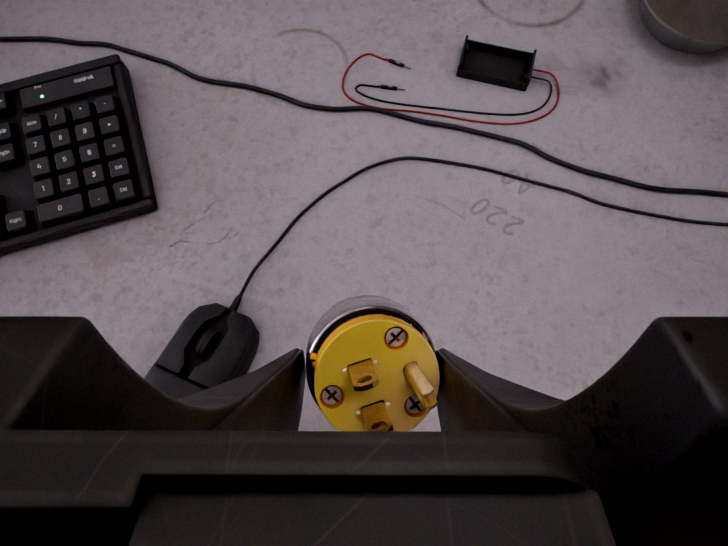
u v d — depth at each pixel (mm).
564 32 435
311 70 425
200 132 408
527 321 357
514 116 409
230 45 434
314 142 404
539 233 378
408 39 434
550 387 343
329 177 394
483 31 436
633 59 425
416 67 425
